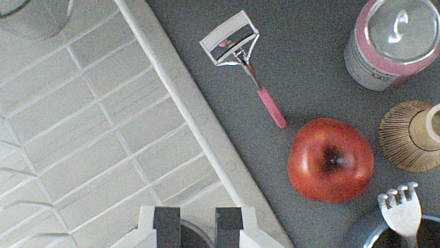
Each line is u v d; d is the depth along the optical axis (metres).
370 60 0.479
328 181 0.514
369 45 0.472
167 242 0.222
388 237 0.523
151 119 0.586
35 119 0.596
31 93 0.599
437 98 0.572
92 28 0.577
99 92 0.593
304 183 0.521
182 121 0.584
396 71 0.475
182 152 0.580
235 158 0.576
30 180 0.566
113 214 0.580
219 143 0.578
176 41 0.598
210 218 0.572
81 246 0.579
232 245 0.224
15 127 0.597
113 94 0.592
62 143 0.590
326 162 0.523
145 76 0.591
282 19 0.592
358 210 0.567
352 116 0.577
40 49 0.603
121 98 0.591
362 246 0.458
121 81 0.593
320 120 0.533
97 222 0.580
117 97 0.591
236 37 0.594
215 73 0.592
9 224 0.587
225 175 0.450
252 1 0.596
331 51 0.585
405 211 0.442
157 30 0.595
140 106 0.589
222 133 0.579
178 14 0.601
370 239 0.451
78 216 0.582
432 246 0.551
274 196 0.575
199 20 0.599
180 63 0.590
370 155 0.525
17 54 0.604
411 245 0.465
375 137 0.573
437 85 0.573
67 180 0.587
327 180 0.514
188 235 0.541
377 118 0.574
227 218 0.227
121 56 0.595
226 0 0.599
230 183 0.449
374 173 0.569
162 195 0.578
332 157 0.510
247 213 0.230
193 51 0.596
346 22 0.586
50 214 0.584
